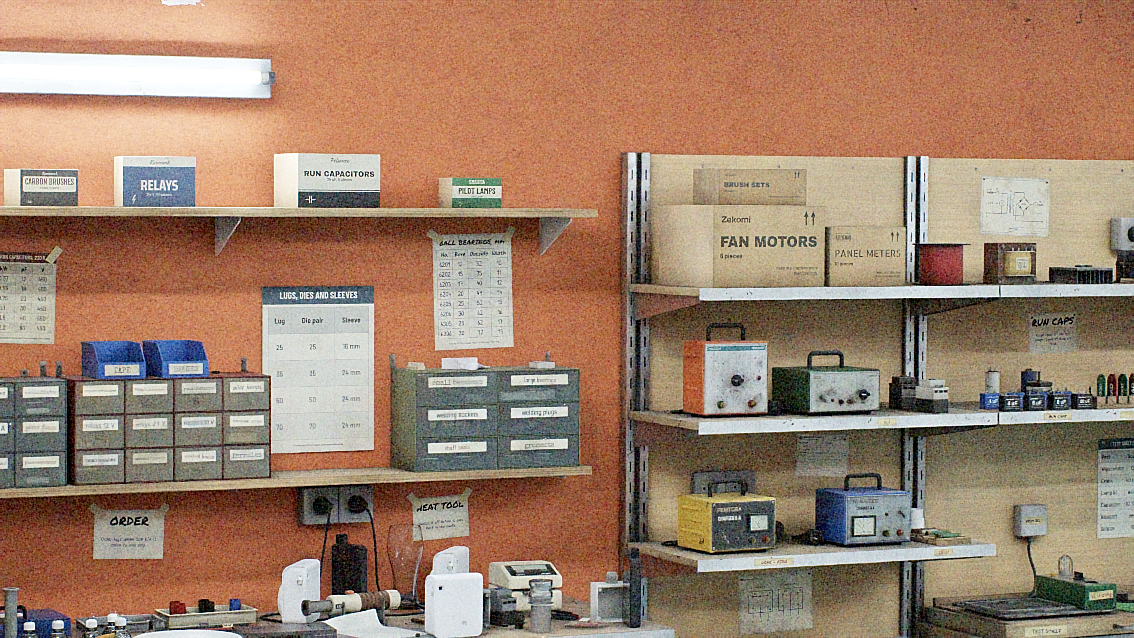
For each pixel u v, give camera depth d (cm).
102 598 623.4
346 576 637.1
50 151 614.5
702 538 649.3
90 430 603.6
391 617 630.1
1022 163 717.4
